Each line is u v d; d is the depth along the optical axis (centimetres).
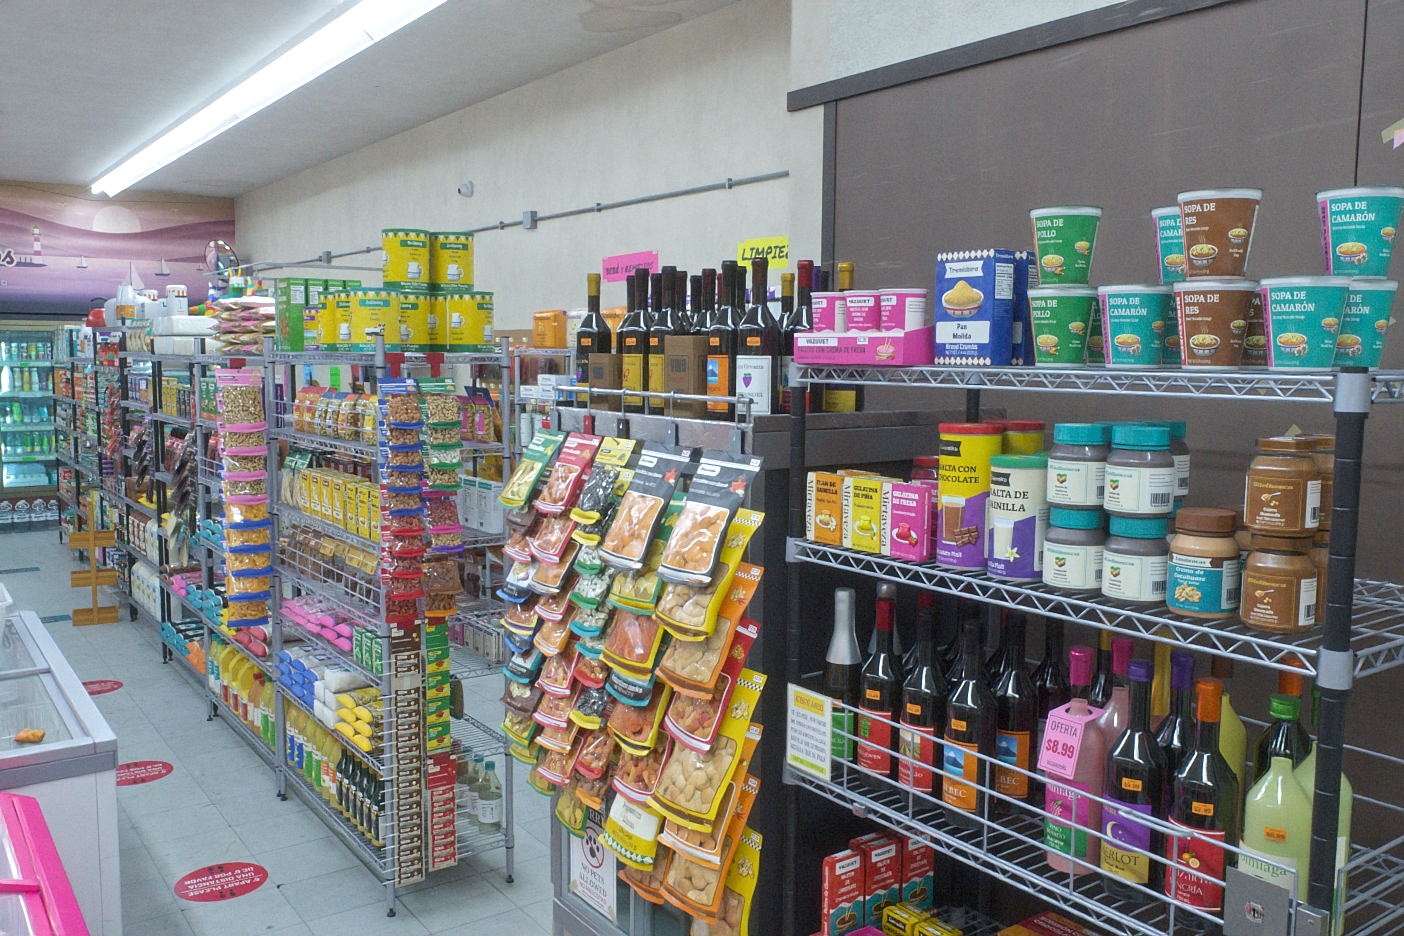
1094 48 215.9
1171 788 141.0
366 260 941.6
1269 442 127.6
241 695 516.5
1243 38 192.9
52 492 1178.5
